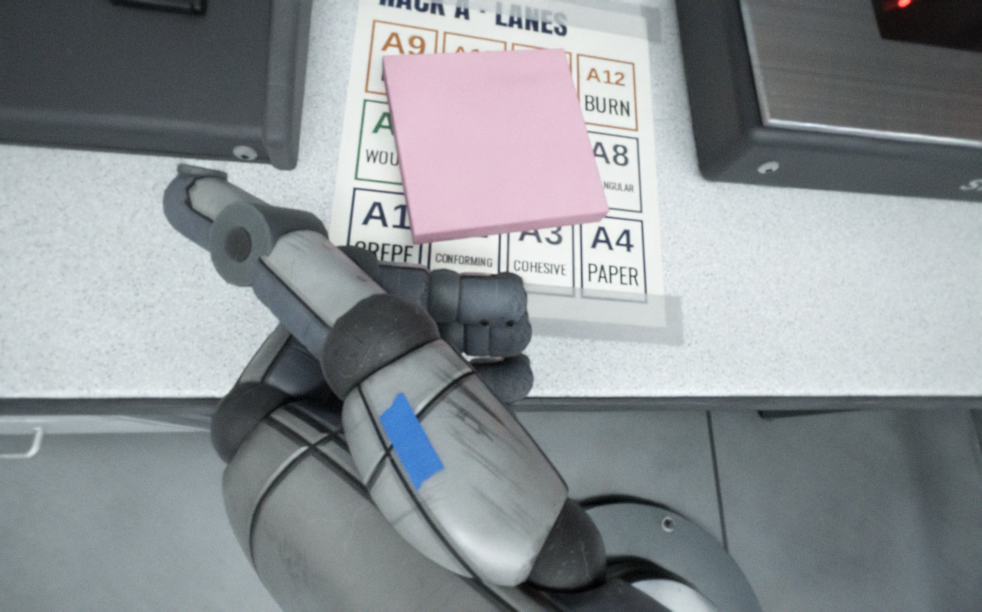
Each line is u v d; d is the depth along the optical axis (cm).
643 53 25.3
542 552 8.4
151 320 18.0
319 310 10.0
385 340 9.4
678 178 23.7
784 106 20.4
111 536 91.1
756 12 21.6
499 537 8.1
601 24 25.3
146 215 19.0
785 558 111.9
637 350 21.0
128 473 94.1
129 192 19.1
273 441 9.4
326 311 9.9
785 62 21.1
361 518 8.5
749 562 110.2
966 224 26.1
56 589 87.6
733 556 109.9
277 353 11.0
